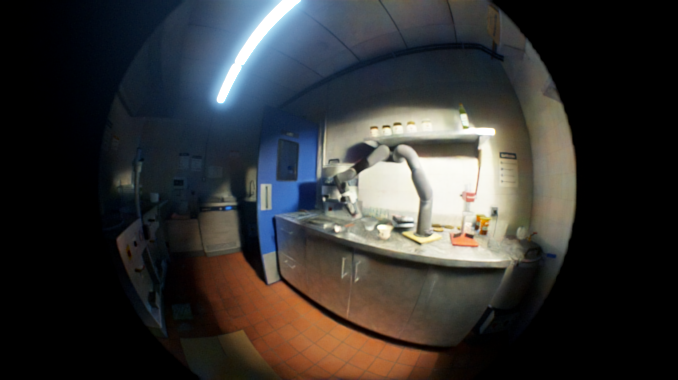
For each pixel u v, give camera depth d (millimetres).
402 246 690
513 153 567
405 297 594
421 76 1058
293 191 1649
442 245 627
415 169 739
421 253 582
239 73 1344
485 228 598
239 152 2465
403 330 564
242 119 2431
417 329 496
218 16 329
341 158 1671
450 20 401
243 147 2526
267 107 1316
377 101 1383
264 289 1224
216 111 1956
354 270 808
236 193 2436
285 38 944
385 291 671
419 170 723
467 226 706
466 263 420
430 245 655
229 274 1302
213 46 690
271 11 543
